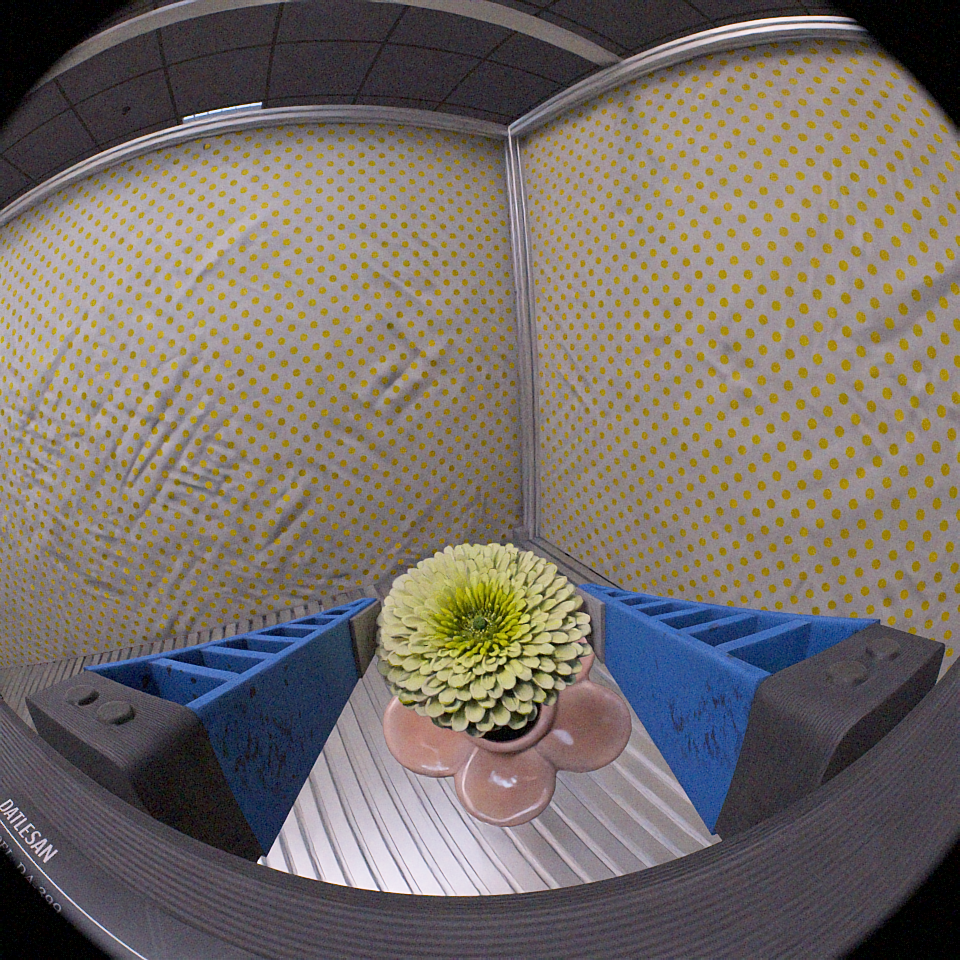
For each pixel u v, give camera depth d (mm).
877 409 251
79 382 380
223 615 629
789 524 388
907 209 118
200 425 529
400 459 732
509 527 914
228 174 402
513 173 618
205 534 578
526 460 866
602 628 75
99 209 286
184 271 433
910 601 223
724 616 52
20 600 348
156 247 388
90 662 453
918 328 173
